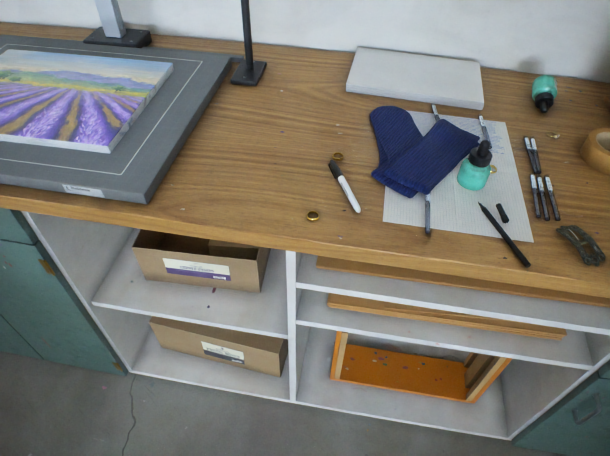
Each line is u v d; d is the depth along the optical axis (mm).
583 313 783
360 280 822
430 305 798
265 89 949
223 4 1052
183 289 1080
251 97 926
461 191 740
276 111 892
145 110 840
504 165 791
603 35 953
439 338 897
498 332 909
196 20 1094
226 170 763
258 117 876
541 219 700
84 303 1037
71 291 986
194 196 717
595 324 768
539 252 653
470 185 734
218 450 1266
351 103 919
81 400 1351
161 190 725
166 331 1273
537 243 665
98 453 1249
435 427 1242
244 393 1296
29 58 940
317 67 1022
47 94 841
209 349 1291
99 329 1127
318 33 1067
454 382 1307
